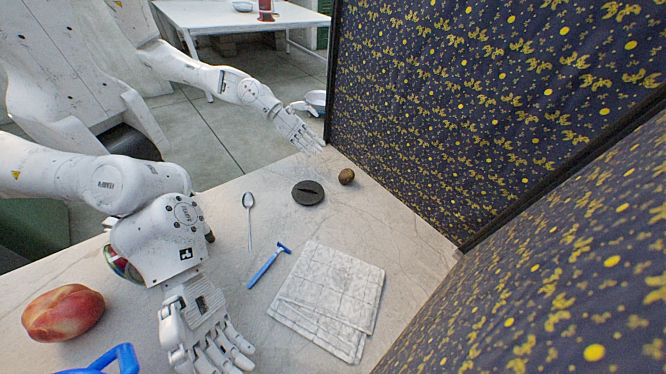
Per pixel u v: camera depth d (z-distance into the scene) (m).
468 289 0.294
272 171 0.692
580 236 0.171
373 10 0.458
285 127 0.640
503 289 0.208
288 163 0.725
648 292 0.093
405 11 0.410
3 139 0.342
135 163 0.281
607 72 0.264
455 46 0.373
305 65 3.595
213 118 2.272
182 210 0.304
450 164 0.476
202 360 0.276
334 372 0.371
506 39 0.320
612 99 0.270
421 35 0.407
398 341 0.385
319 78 3.273
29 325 0.321
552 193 0.328
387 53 0.476
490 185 0.430
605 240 0.143
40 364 0.345
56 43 0.392
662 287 0.090
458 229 0.536
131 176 0.270
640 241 0.118
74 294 0.352
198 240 0.310
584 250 0.152
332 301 0.433
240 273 0.468
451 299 0.322
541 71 0.307
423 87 0.447
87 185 0.279
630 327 0.088
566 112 0.305
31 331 0.318
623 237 0.131
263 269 0.465
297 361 0.377
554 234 0.211
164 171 0.323
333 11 0.518
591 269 0.132
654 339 0.078
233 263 0.481
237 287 0.449
